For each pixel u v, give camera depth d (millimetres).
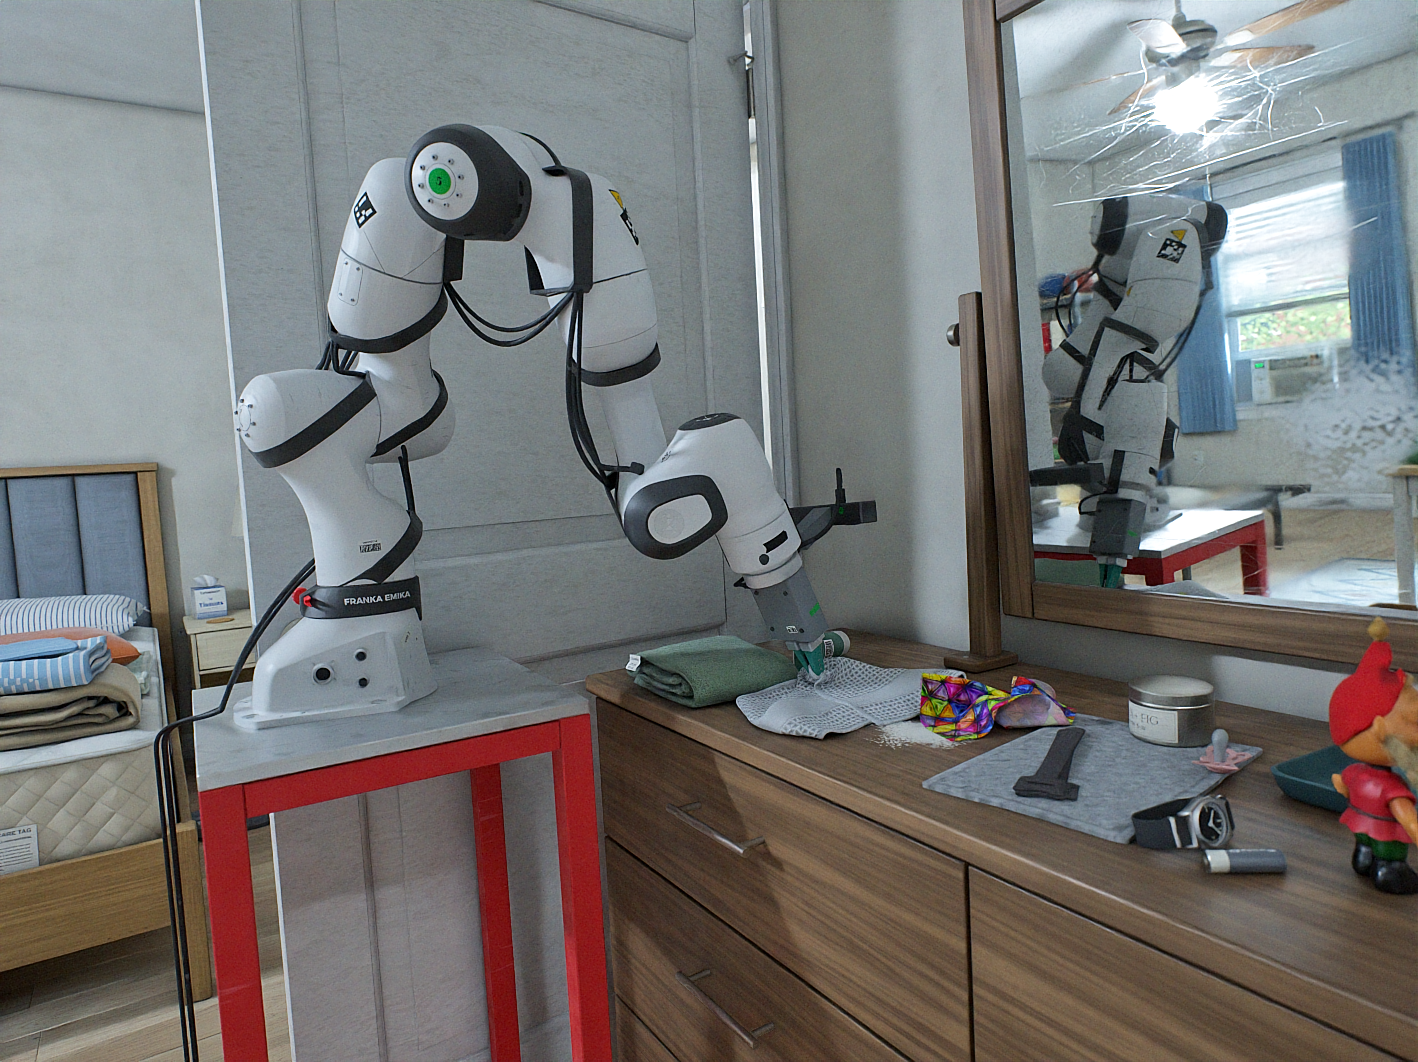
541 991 1471
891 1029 801
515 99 1403
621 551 1533
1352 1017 472
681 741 1083
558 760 1010
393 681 1029
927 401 1365
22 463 3523
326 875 1270
